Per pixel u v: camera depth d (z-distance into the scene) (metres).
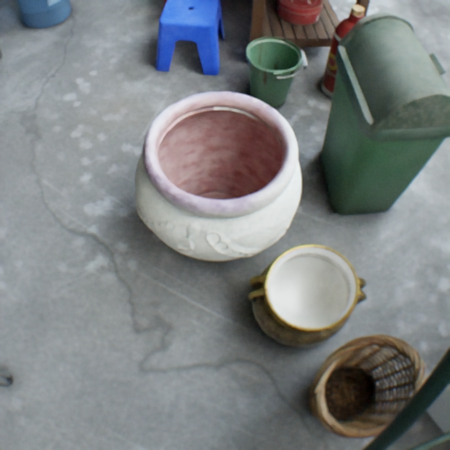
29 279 0.841
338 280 0.781
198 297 0.824
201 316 0.783
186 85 1.448
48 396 0.589
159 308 0.800
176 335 0.744
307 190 1.065
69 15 1.872
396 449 0.409
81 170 1.139
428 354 0.615
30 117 1.318
